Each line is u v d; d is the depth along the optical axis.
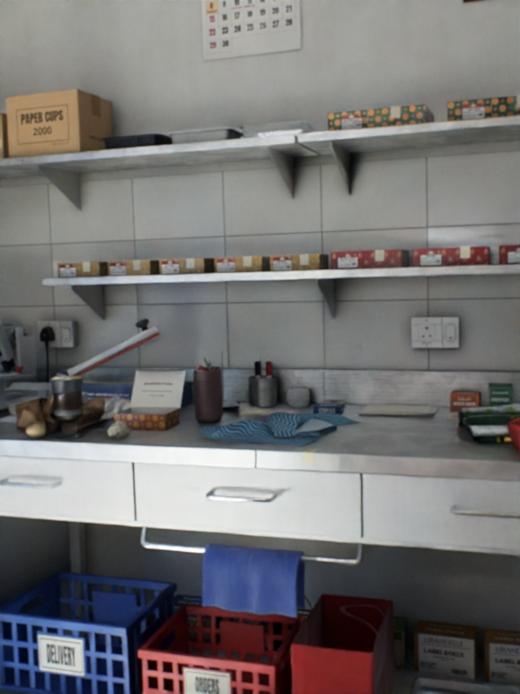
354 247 2.342
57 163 2.361
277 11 2.350
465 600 2.342
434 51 2.229
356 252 2.167
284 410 2.303
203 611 2.317
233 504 1.845
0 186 2.696
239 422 1.948
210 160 2.390
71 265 2.450
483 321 2.249
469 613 2.342
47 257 2.659
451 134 2.048
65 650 2.151
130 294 2.578
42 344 2.654
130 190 2.545
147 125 2.512
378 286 2.331
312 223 2.374
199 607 2.320
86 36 2.549
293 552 1.815
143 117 2.514
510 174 2.192
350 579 2.444
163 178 2.506
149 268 2.374
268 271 2.336
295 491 1.796
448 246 2.260
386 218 2.306
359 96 2.303
